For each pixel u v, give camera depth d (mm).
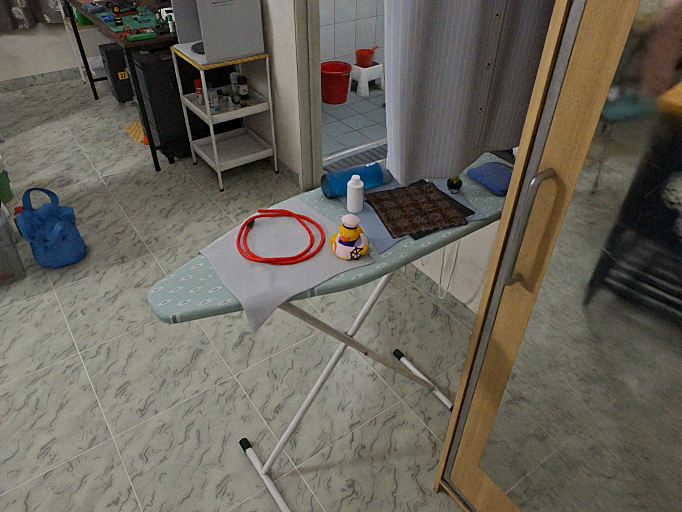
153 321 2105
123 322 2098
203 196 2850
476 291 1981
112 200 2812
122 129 3507
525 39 954
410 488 1566
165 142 3024
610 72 670
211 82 2995
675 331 728
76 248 2351
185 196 2849
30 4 3811
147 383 1863
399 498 1542
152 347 1996
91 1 3261
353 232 1007
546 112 768
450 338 2044
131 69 2673
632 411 842
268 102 2788
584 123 727
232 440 1687
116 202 2796
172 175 3027
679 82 607
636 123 665
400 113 843
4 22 3731
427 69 851
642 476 875
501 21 893
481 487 1336
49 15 3871
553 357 945
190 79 2913
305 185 2879
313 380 1879
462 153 1000
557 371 950
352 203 1153
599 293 810
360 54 3862
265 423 1739
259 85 2876
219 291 965
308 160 2795
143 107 2811
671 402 775
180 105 2959
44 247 2267
